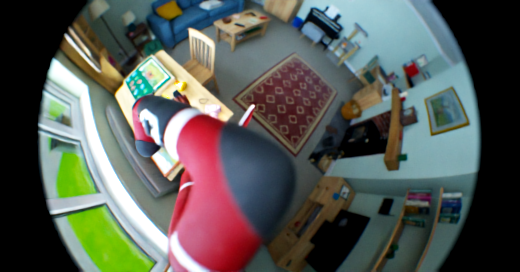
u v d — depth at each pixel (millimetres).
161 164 700
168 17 1221
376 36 1417
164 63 868
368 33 1507
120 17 623
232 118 1672
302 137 1830
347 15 1510
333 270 651
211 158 120
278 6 2018
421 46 684
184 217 108
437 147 380
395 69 1578
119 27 758
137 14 865
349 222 964
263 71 1913
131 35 964
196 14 1427
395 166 736
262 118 1752
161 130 158
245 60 1888
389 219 708
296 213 1606
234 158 112
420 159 532
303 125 1870
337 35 2047
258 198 100
